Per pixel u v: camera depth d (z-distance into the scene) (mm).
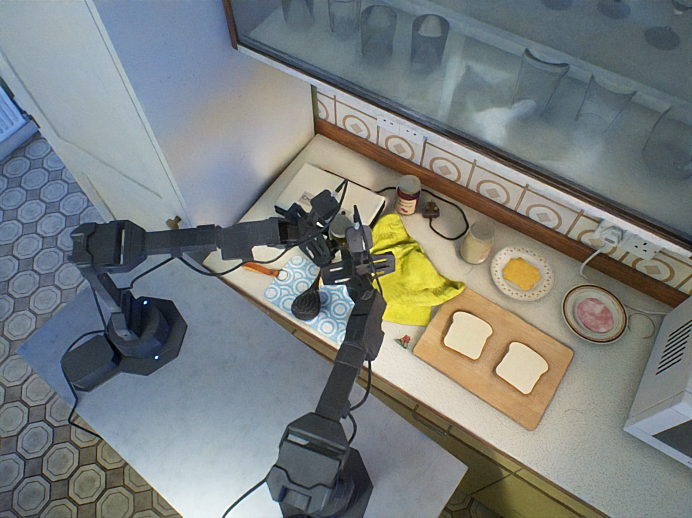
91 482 2017
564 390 1289
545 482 1295
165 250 983
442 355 1315
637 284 1406
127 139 1204
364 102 1041
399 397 1445
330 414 817
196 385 1276
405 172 1609
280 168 1638
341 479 1039
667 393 1092
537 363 1290
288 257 1482
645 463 1203
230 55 1170
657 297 1400
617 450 1218
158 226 1614
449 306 1382
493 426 1247
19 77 1298
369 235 974
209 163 1299
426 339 1337
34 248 2547
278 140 1542
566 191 921
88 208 2665
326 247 1071
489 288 1430
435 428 1368
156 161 1183
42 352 1319
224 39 1128
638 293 1421
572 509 1337
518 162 954
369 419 1234
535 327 1373
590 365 1321
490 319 1363
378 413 1241
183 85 1087
